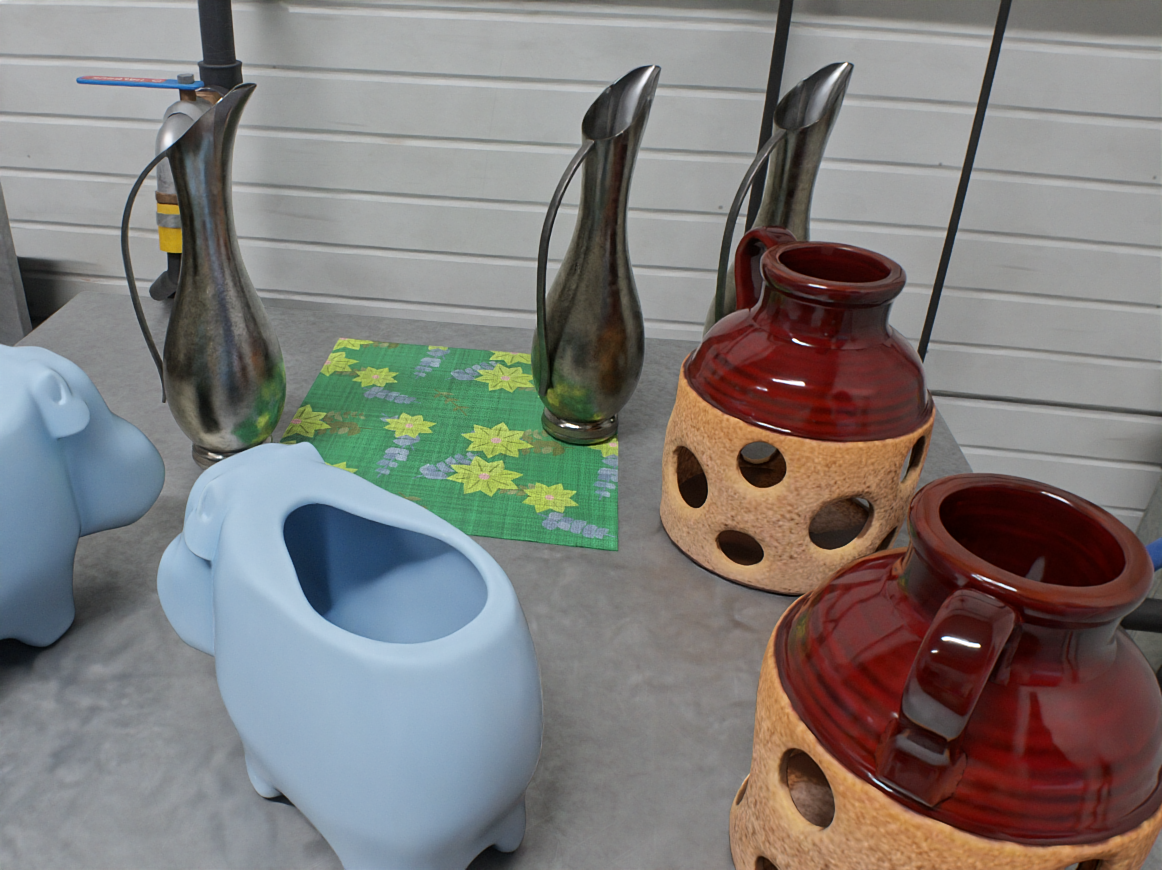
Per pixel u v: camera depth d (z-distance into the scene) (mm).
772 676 358
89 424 491
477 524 604
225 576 374
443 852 356
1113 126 754
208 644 431
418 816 341
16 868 399
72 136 894
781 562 538
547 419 693
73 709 472
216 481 391
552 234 870
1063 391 870
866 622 334
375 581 450
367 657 326
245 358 599
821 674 336
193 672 494
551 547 588
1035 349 856
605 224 613
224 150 551
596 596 550
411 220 884
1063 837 296
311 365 791
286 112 852
